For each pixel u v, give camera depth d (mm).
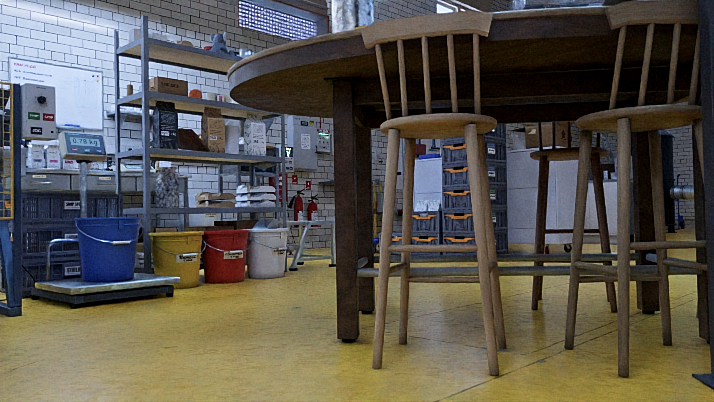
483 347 1968
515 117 2630
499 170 6217
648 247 1629
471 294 3256
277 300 3176
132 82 6505
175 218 6820
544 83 2033
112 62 6354
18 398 1512
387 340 2107
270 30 8213
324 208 8487
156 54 4414
